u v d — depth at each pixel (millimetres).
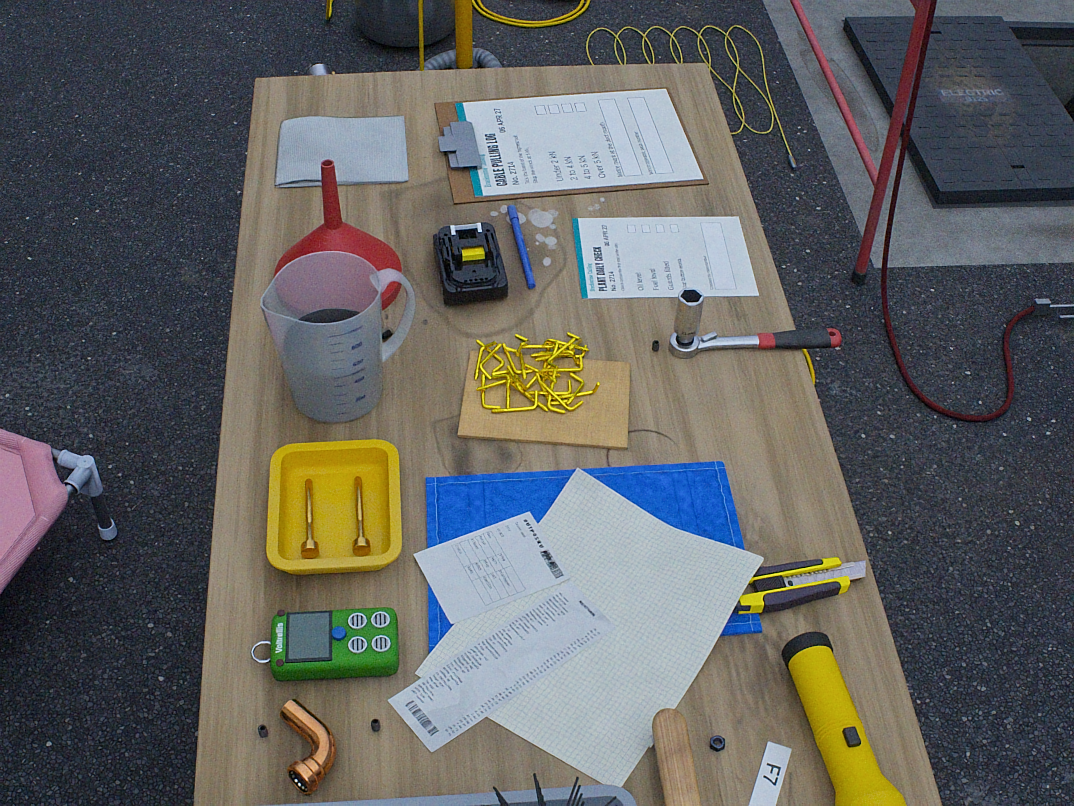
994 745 2181
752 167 3237
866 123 3381
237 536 1337
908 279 2972
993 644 2318
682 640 1257
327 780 1158
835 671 1195
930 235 3081
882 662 1252
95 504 2362
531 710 1210
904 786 1164
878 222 3107
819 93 3467
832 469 1414
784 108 3414
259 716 1199
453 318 1558
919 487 2561
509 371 1484
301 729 1172
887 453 2618
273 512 1320
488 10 3690
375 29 3506
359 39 3592
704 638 1255
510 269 1618
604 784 1119
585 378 1490
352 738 1187
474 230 1596
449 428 1442
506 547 1329
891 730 1202
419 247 1642
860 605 1296
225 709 1203
